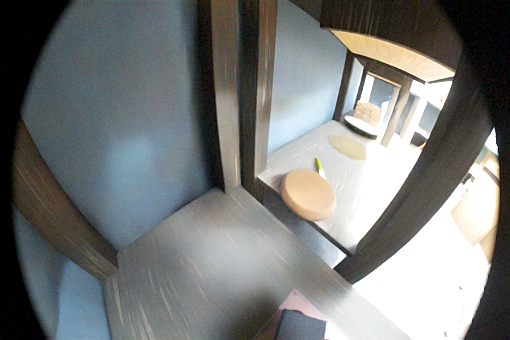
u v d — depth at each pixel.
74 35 0.077
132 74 0.201
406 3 0.100
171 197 0.425
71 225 0.150
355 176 0.580
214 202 0.454
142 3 0.136
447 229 0.565
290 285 0.293
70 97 0.121
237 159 0.443
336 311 0.245
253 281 0.300
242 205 0.450
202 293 0.273
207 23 0.202
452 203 0.766
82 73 0.122
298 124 0.811
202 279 0.294
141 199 0.345
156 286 0.265
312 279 0.300
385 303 0.382
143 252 0.316
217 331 0.223
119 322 0.187
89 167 0.202
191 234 0.371
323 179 0.485
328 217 0.401
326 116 1.107
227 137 0.374
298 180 0.477
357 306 0.244
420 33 0.112
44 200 0.094
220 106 0.313
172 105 0.304
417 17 0.099
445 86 0.966
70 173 0.167
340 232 0.386
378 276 0.465
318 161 0.609
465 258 0.366
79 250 0.169
